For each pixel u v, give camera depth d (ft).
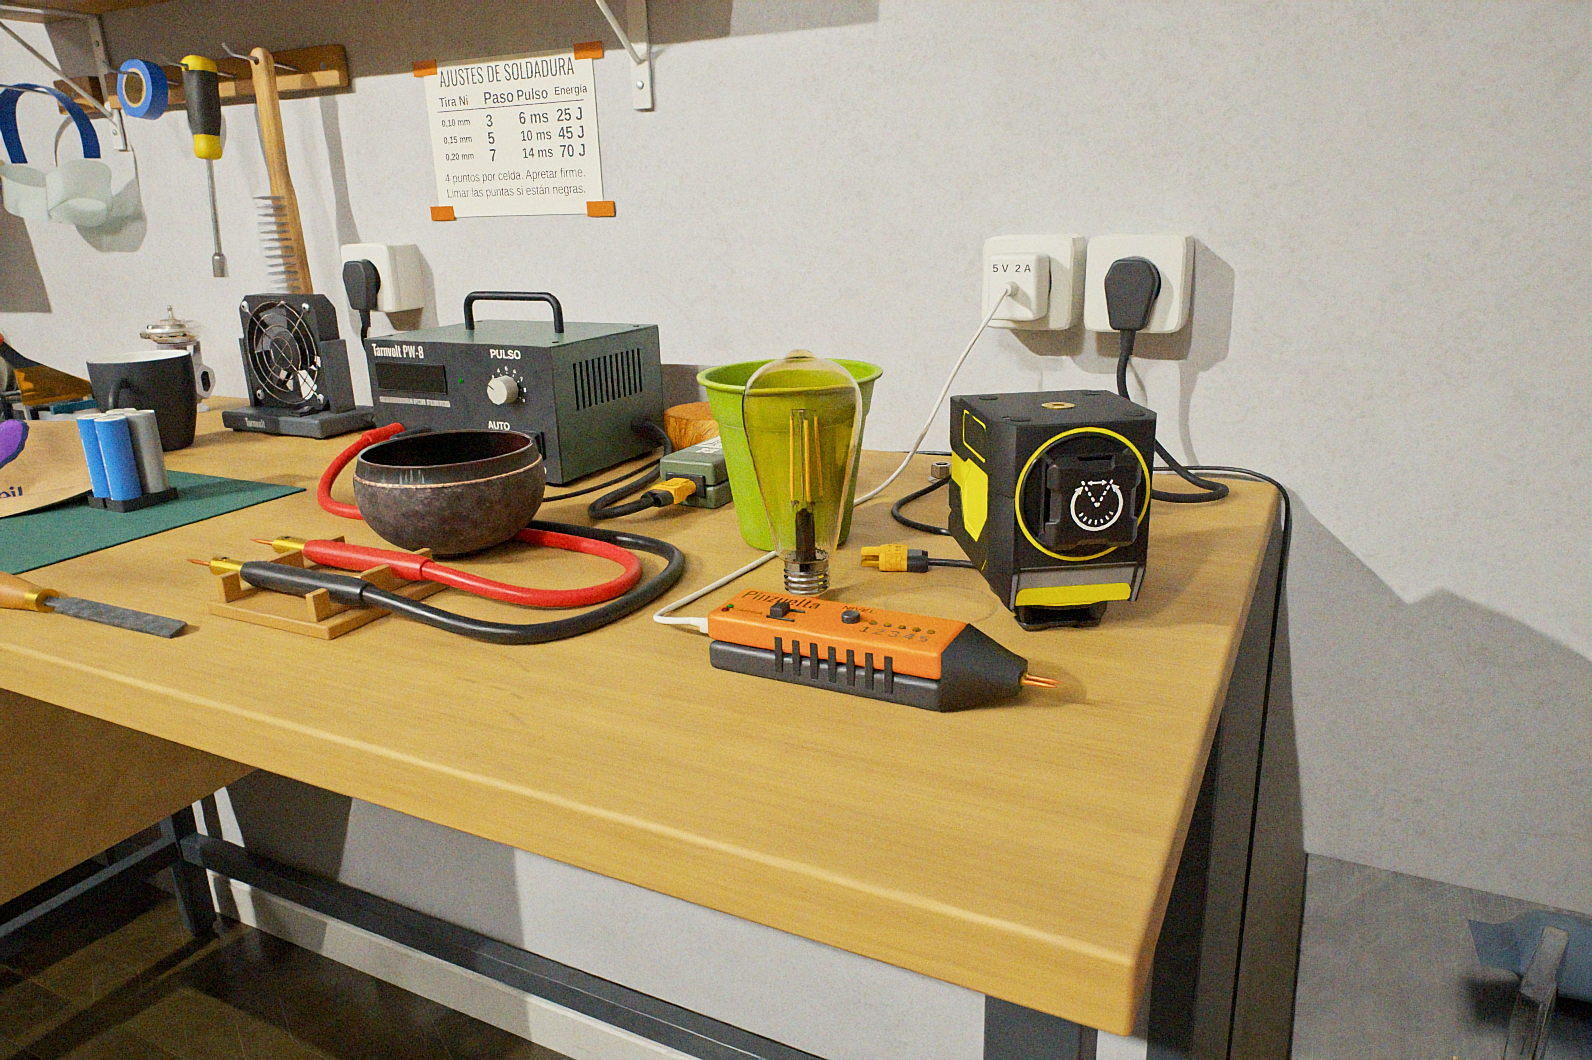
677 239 3.290
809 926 1.217
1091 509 1.626
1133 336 2.581
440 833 4.635
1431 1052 2.181
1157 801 1.306
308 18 3.717
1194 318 2.677
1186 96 2.549
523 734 1.521
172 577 2.230
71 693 1.839
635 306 3.427
